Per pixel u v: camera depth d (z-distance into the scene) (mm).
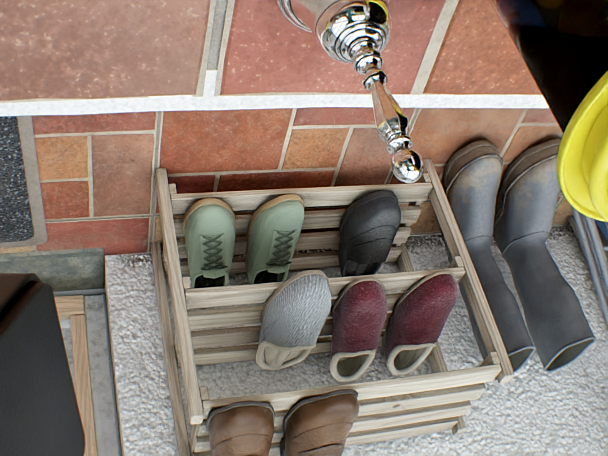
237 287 1244
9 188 1300
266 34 366
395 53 394
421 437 1430
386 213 1388
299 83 397
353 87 408
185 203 1340
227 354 1407
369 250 1438
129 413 1347
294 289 1221
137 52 357
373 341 1333
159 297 1454
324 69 393
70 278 1554
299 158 1420
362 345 1329
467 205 1502
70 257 1497
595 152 234
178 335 1178
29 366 97
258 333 1367
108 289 1489
